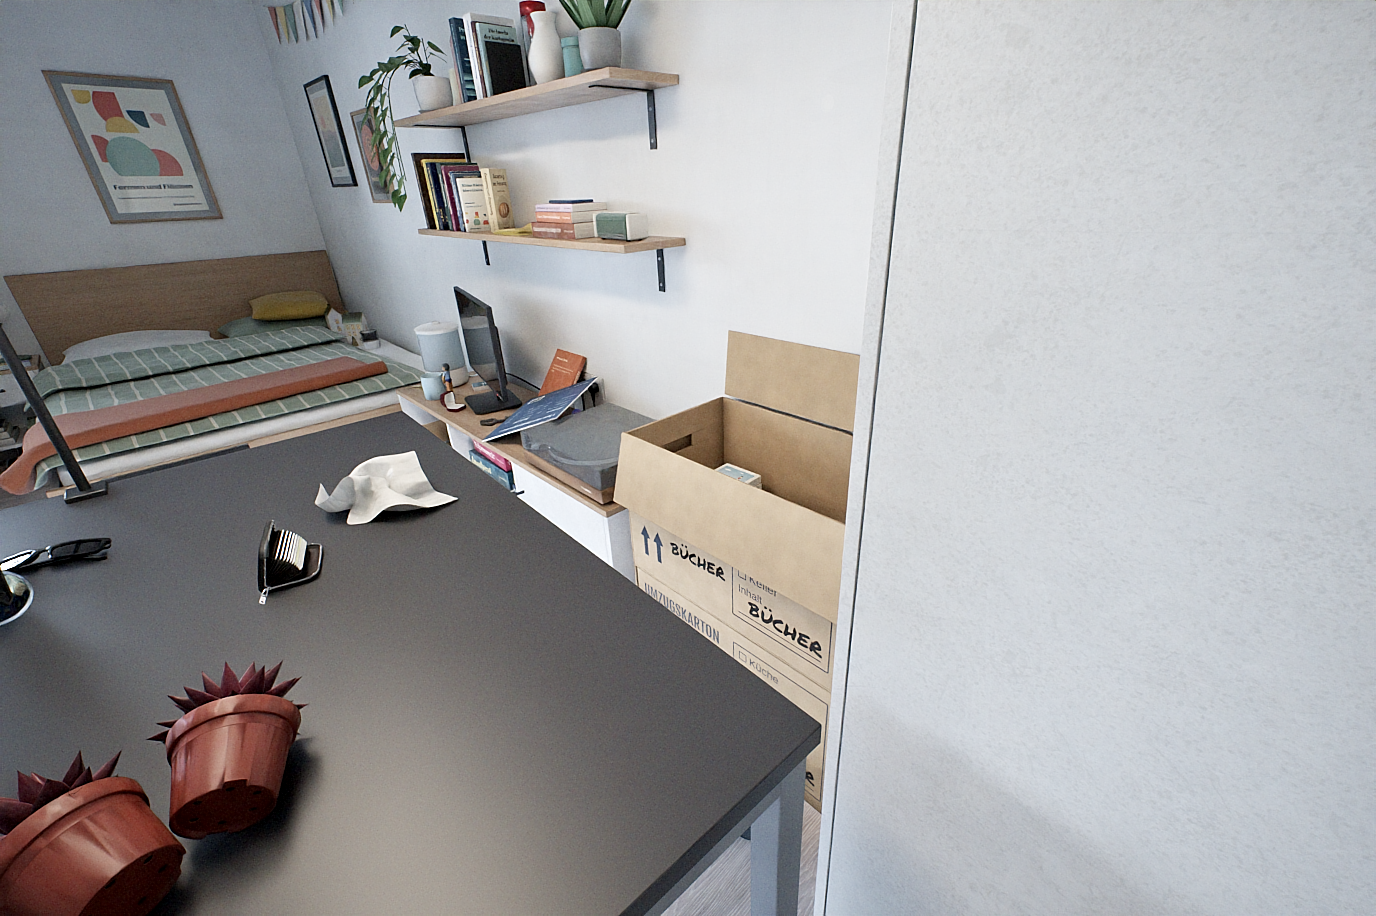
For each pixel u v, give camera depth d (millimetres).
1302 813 428
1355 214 321
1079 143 394
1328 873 429
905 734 684
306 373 2693
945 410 520
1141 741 492
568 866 516
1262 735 429
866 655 688
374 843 541
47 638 815
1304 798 424
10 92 2948
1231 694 435
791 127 1233
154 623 834
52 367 2794
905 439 558
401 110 2514
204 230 3558
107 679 741
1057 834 580
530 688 697
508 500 1117
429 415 2596
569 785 584
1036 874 614
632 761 605
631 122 1562
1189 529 420
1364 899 419
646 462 1326
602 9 1334
